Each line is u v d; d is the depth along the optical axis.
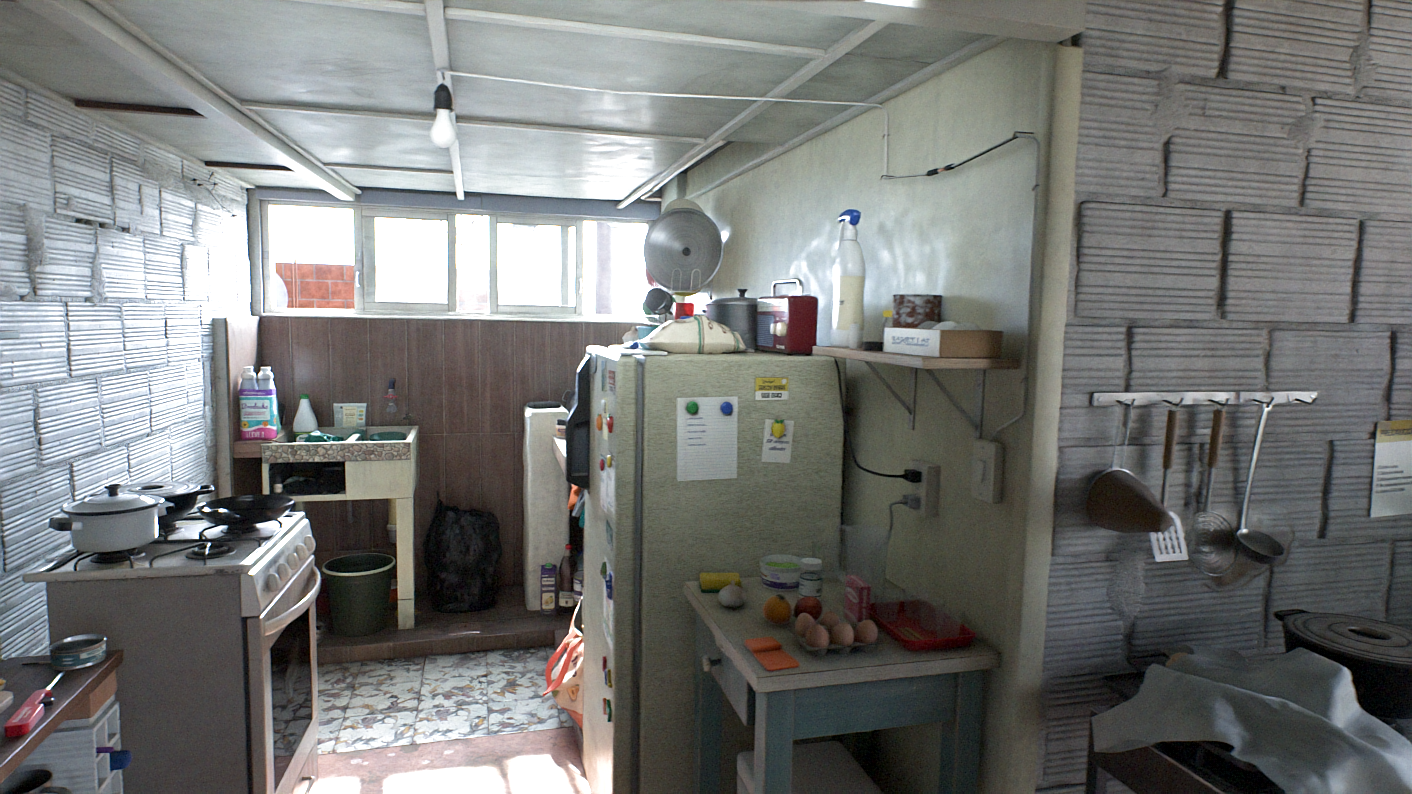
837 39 1.593
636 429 1.951
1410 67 1.627
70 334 2.263
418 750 2.767
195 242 3.134
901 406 1.940
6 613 1.985
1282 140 1.564
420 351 3.991
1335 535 1.703
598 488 2.224
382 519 4.025
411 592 3.610
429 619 3.742
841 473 2.095
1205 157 1.523
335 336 3.884
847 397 2.223
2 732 1.351
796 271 2.577
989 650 1.585
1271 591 1.673
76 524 1.854
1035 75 1.469
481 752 2.762
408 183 3.570
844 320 1.853
